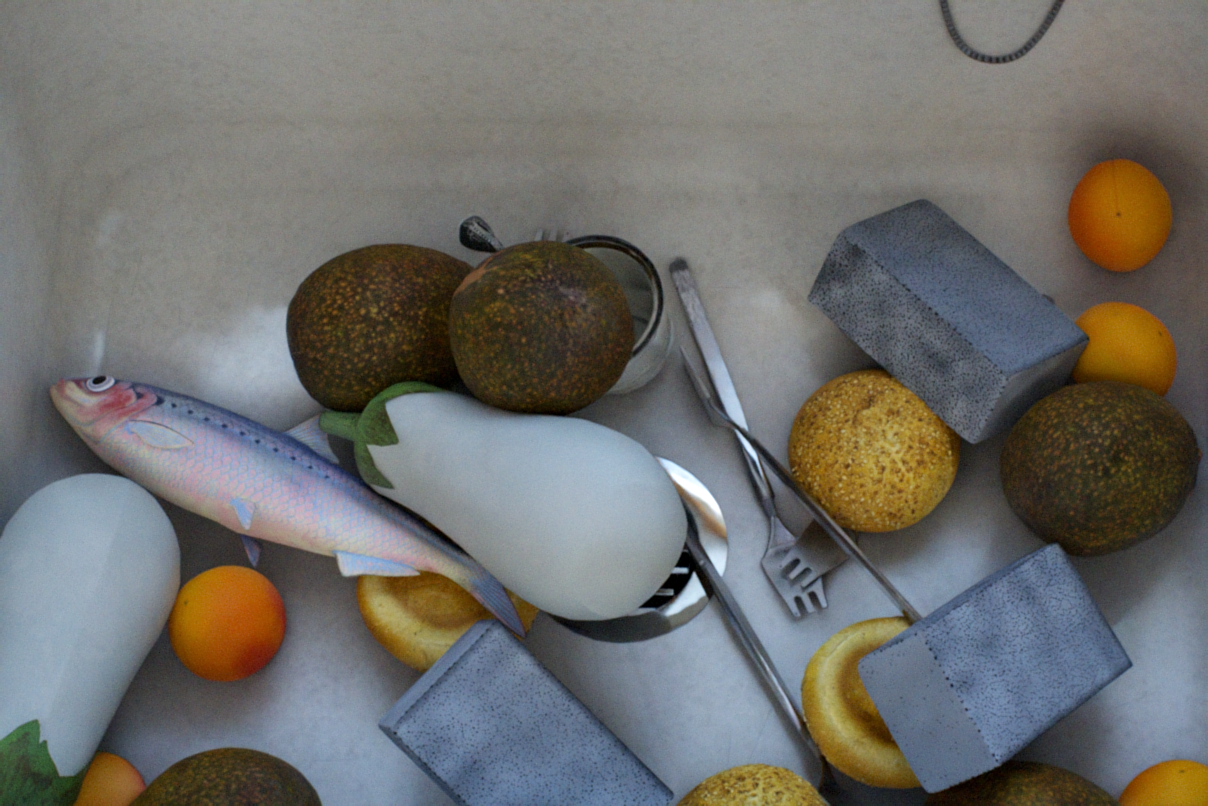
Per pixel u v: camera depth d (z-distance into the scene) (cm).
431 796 110.5
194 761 104.8
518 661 105.0
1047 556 108.3
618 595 103.2
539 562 102.7
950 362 111.7
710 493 115.9
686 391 117.9
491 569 105.6
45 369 117.3
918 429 112.4
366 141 122.3
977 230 120.8
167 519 110.5
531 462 103.6
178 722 112.2
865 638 109.0
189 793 103.4
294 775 105.5
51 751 102.6
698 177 122.0
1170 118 117.5
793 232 121.0
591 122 121.0
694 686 112.2
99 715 104.8
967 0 111.3
